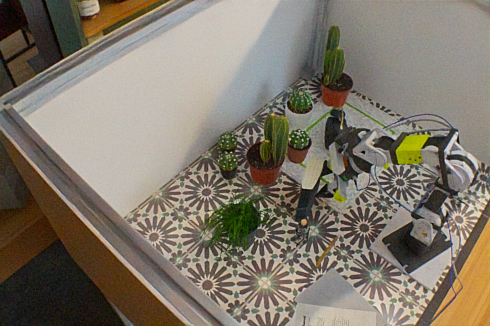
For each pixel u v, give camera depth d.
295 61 1.608
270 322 1.077
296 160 1.397
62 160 0.668
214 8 1.112
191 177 1.384
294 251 1.210
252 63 1.391
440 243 1.195
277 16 1.357
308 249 1.214
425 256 1.169
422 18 1.277
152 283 0.535
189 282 0.536
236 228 1.123
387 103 1.580
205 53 1.184
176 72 1.133
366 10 1.406
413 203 1.312
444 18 1.224
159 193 1.343
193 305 0.525
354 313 1.085
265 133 1.260
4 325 1.911
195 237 1.241
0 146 2.104
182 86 1.183
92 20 1.352
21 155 0.688
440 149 0.918
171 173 1.363
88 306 1.995
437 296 1.113
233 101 1.424
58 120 0.910
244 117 1.534
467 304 1.981
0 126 0.720
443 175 0.947
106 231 0.584
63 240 1.049
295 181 1.372
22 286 2.050
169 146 1.281
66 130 0.942
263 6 1.272
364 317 1.077
